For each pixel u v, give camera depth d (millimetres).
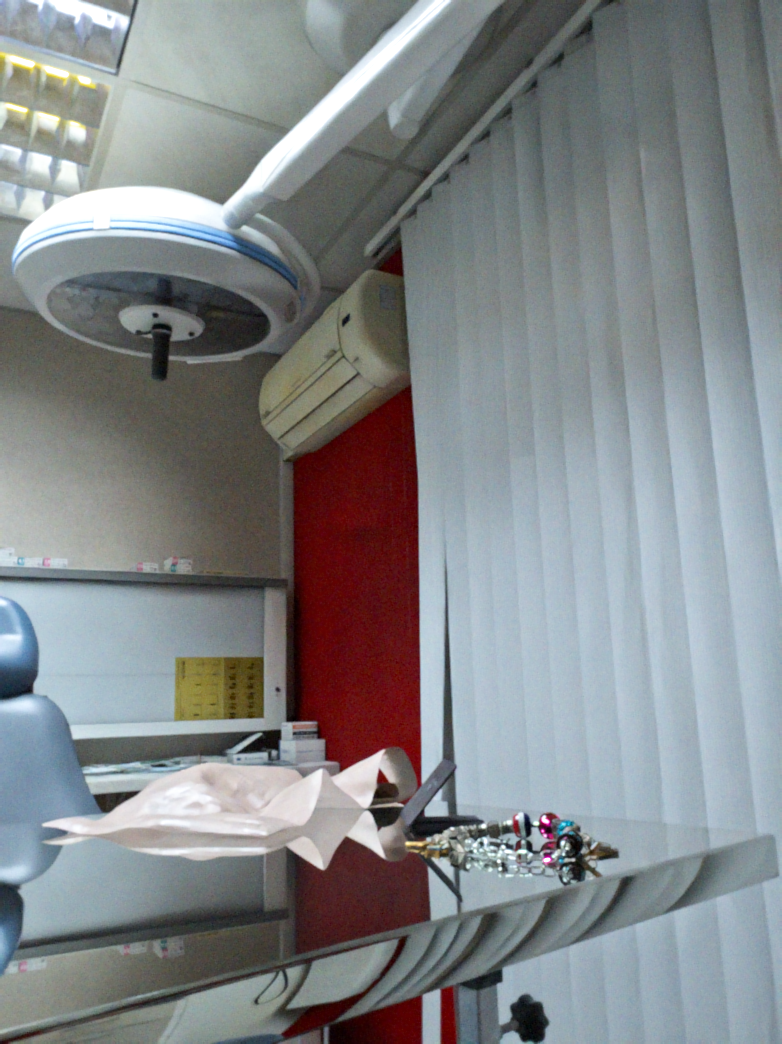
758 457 1208
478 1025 860
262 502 3149
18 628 1437
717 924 1215
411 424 2391
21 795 1297
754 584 1186
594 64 1606
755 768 1153
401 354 2306
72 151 2098
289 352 2754
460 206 1983
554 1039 1480
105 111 1932
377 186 2239
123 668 2692
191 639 2811
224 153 2092
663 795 1293
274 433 2934
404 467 2410
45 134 2062
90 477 2874
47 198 2305
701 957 1221
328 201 2304
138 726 2665
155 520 2948
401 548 2391
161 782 957
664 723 1304
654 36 1454
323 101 1439
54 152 2082
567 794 1494
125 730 2644
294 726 2758
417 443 2111
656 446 1376
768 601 1171
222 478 3094
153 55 1774
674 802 1277
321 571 2896
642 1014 1327
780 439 1160
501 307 1784
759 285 1209
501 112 1853
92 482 2874
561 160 1656
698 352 1321
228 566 3038
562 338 1599
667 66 1429
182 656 2786
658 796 1326
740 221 1243
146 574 2758
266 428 2947
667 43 1437
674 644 1310
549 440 1620
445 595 1984
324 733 2775
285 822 783
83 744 2698
